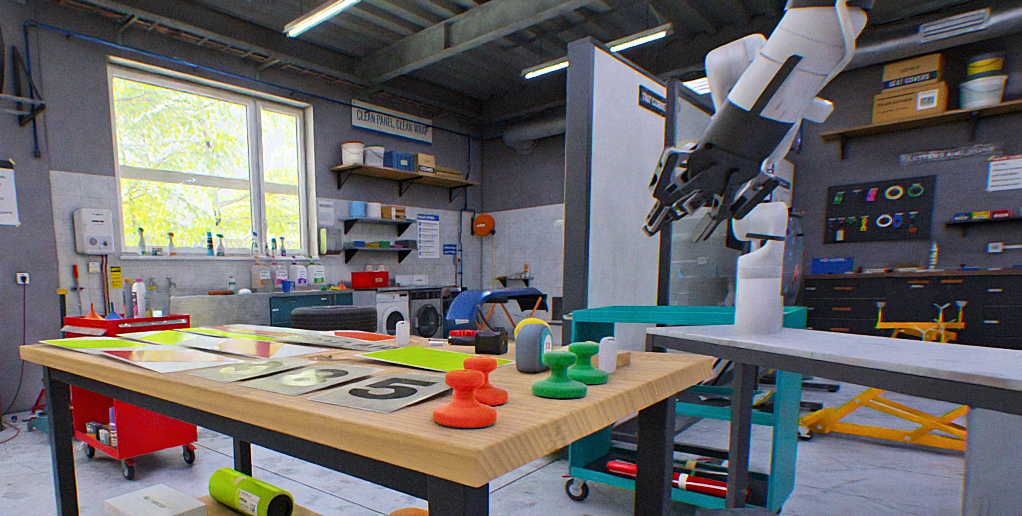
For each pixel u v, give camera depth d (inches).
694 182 27.29
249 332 63.82
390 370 35.51
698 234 29.32
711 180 27.30
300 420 25.49
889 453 116.10
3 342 178.86
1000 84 192.97
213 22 222.44
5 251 177.41
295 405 26.27
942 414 144.20
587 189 110.42
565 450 118.98
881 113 212.75
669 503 38.11
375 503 99.13
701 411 80.64
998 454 65.94
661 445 36.87
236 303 210.37
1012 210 201.03
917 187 216.95
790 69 23.06
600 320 89.58
